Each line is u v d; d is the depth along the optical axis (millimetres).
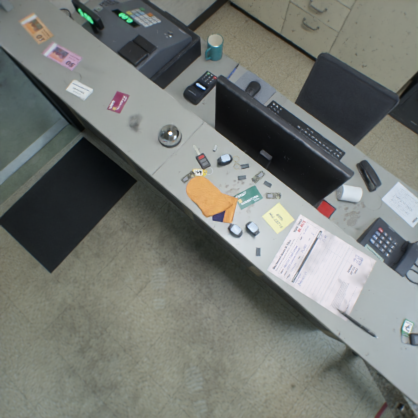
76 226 1956
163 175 923
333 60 1238
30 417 1664
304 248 860
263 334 1781
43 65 1035
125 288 1854
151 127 968
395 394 1297
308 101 1484
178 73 1358
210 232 1713
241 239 869
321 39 2066
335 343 1767
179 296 1841
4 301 1832
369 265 846
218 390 1700
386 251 1105
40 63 1037
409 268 1047
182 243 1930
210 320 1803
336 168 793
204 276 1874
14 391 1699
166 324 1797
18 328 1790
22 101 2218
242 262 1753
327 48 2088
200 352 1755
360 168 1236
